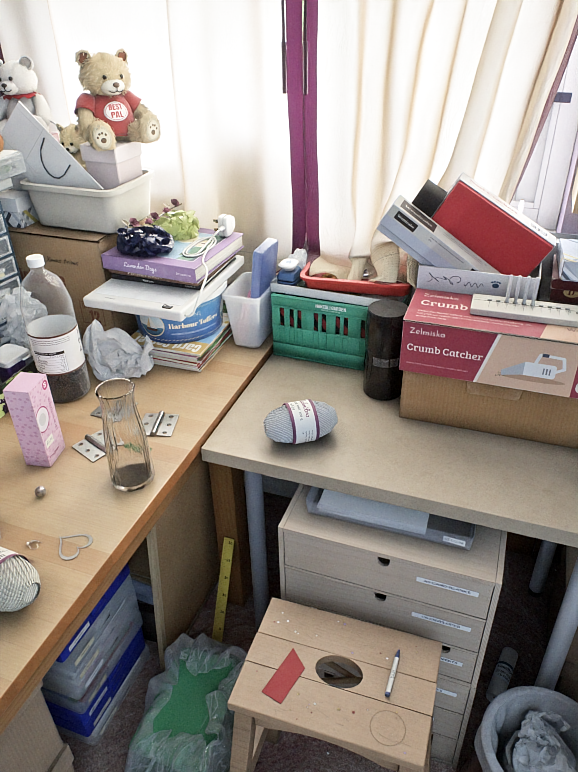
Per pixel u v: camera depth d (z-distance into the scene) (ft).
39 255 4.160
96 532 3.514
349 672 4.183
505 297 4.099
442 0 3.833
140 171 4.962
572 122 4.814
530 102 4.069
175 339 4.932
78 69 4.900
